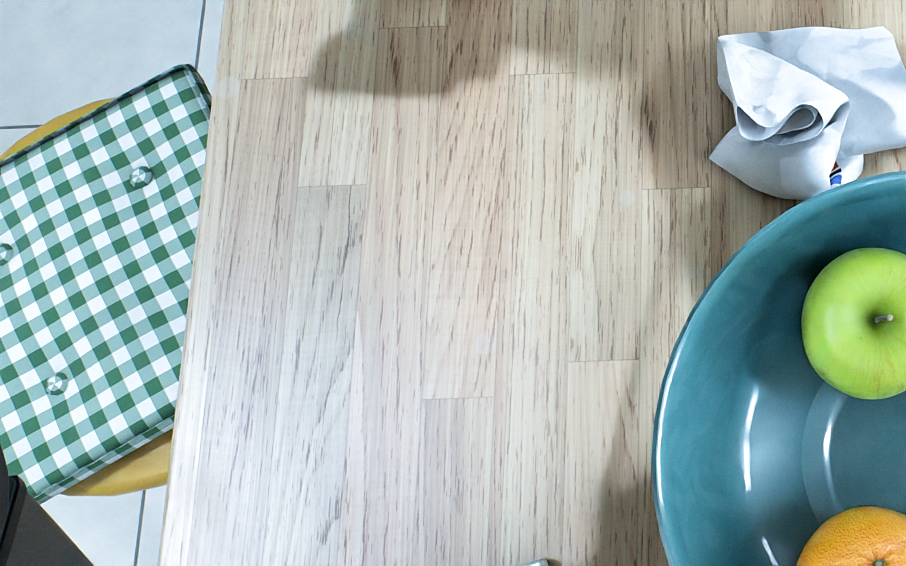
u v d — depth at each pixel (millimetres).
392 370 702
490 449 689
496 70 753
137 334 942
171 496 684
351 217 728
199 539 677
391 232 725
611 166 735
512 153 738
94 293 948
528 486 683
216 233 726
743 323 648
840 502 670
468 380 700
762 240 625
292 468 687
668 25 760
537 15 763
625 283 714
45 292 950
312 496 683
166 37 1740
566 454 687
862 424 682
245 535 677
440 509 680
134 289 950
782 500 660
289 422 694
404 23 762
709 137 739
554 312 710
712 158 721
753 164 714
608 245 721
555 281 715
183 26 1745
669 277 715
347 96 749
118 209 972
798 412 678
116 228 964
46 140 995
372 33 761
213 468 688
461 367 702
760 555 639
